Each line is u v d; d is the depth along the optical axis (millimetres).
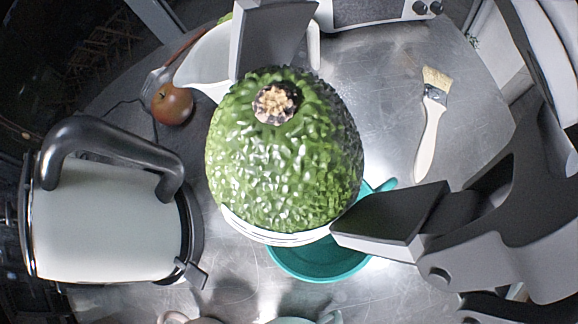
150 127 295
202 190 244
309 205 54
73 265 66
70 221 72
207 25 350
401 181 205
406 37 254
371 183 211
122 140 101
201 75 181
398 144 216
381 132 223
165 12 439
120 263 115
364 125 229
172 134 278
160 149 142
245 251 215
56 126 52
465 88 215
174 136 276
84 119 69
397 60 245
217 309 200
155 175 216
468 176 188
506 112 190
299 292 193
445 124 210
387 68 243
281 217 56
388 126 223
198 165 254
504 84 507
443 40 242
